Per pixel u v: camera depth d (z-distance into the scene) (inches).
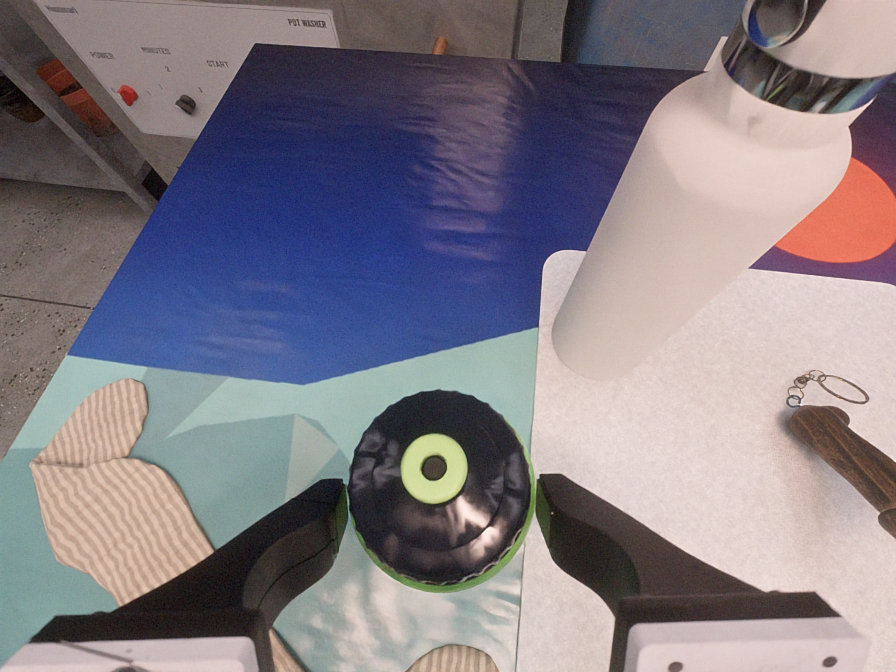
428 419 5.37
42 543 10.93
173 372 12.98
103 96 34.31
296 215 15.68
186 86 32.06
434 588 5.32
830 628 2.91
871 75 4.32
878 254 14.11
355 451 5.39
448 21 24.84
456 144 17.11
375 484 5.05
